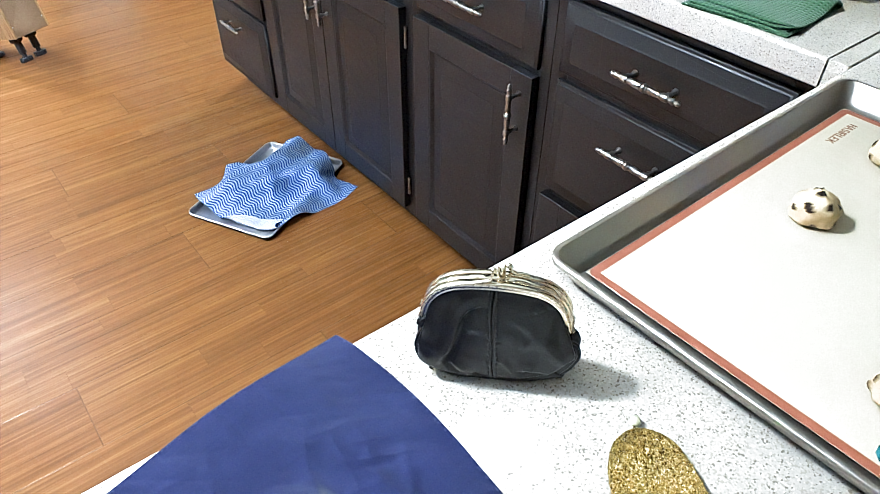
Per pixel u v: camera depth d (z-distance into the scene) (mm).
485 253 1647
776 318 496
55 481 1411
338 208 2093
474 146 1501
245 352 1667
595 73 1135
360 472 408
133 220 2053
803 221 567
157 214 2075
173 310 1774
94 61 2846
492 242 1610
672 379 461
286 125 2458
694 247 555
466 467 410
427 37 1473
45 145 2366
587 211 1301
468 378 462
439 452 418
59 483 1407
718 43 923
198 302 1795
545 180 1366
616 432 430
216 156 2310
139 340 1697
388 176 1888
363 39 1696
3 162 2288
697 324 492
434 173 1697
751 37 882
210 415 440
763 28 877
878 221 579
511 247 1542
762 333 485
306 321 1743
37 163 2283
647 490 393
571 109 1214
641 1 992
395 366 470
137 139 2393
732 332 486
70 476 1419
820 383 452
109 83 2701
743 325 491
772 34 869
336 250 1947
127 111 2538
